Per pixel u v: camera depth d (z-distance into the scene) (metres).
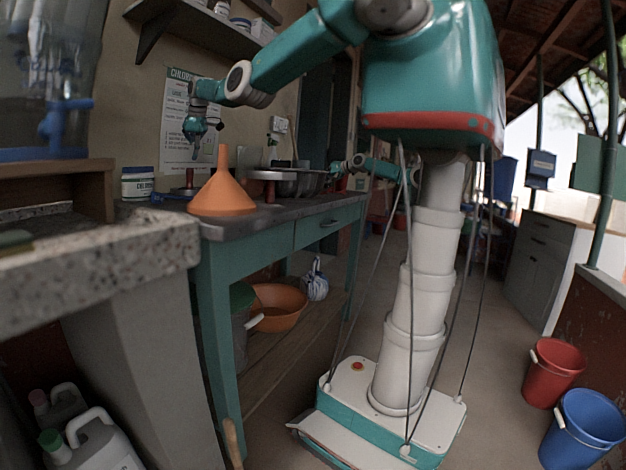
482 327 1.547
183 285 0.425
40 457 0.316
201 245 0.479
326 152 2.683
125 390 0.373
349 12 0.327
